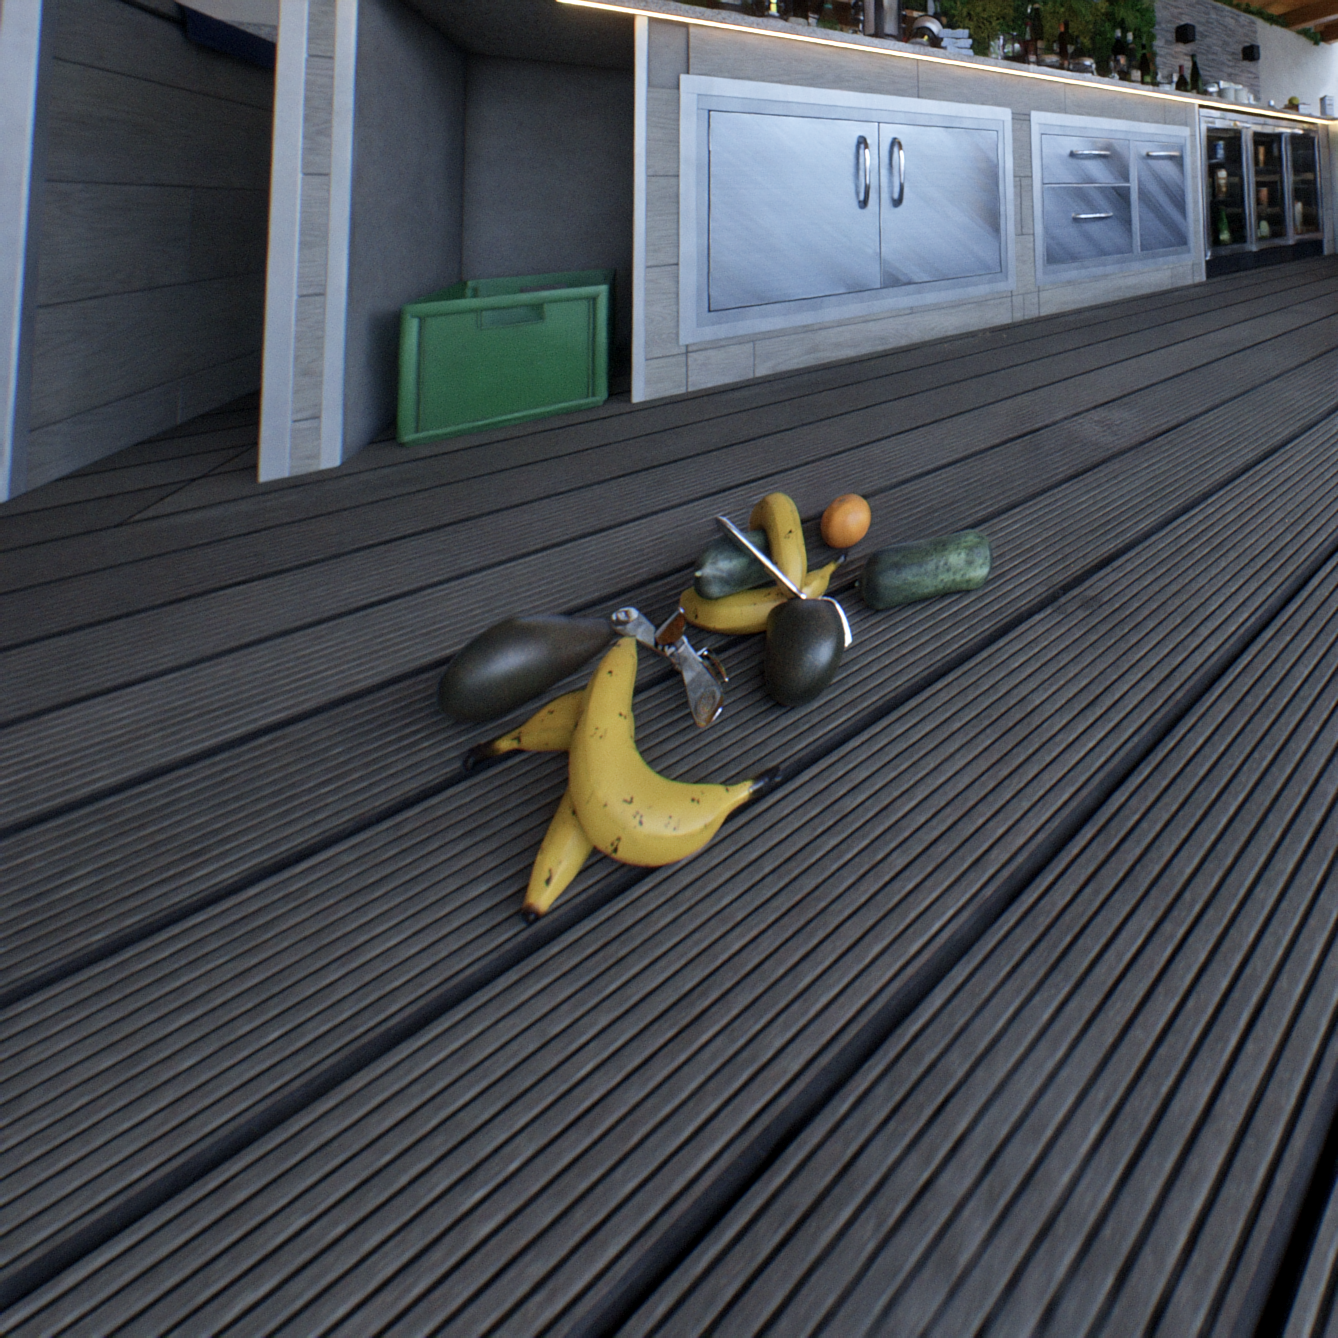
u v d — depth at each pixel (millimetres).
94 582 592
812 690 408
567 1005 267
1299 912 295
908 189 1497
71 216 850
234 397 1174
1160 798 352
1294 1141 224
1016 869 317
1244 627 488
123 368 933
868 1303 193
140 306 963
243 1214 214
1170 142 2285
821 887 311
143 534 681
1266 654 459
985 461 809
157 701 443
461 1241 207
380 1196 217
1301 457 797
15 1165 227
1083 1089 239
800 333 1298
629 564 597
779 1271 199
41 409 811
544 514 701
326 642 500
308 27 853
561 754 392
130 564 621
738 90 1237
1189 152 2364
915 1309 192
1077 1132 227
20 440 783
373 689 452
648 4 1116
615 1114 235
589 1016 264
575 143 1512
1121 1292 194
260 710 432
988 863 320
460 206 1345
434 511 714
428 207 1163
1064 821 341
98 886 321
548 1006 268
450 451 895
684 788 339
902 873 316
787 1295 196
